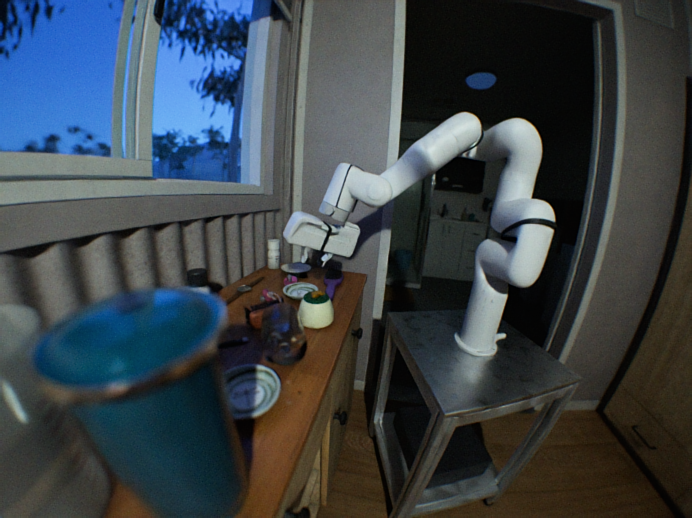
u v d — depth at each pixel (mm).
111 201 309
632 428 604
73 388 62
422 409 813
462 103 2353
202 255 547
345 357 565
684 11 374
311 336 442
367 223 981
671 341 560
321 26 821
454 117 458
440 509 528
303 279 741
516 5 867
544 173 2402
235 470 143
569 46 1030
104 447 79
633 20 486
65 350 73
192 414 106
